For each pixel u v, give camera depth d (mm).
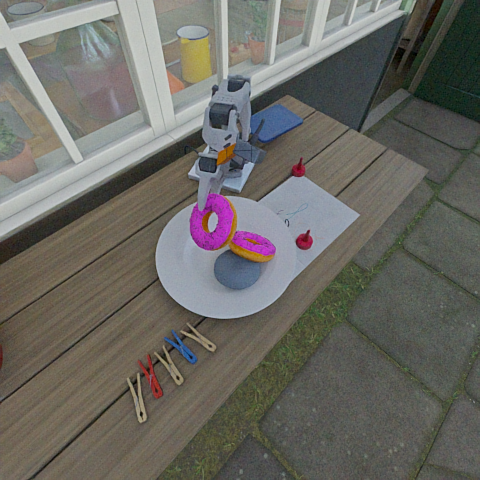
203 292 567
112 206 723
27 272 618
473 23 1981
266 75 1006
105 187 737
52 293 593
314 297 600
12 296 587
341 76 1329
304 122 936
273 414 1167
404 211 1776
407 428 1149
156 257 597
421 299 1456
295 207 734
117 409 482
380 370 1266
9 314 567
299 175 788
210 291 573
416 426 1153
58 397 490
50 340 541
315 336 1345
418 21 2471
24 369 513
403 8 1413
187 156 832
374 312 1413
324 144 876
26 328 552
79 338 546
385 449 1110
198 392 498
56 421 471
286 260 603
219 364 524
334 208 735
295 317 575
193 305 544
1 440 456
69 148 668
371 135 2190
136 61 651
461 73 2196
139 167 778
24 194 653
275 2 848
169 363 514
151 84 712
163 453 451
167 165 864
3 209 639
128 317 568
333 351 1306
